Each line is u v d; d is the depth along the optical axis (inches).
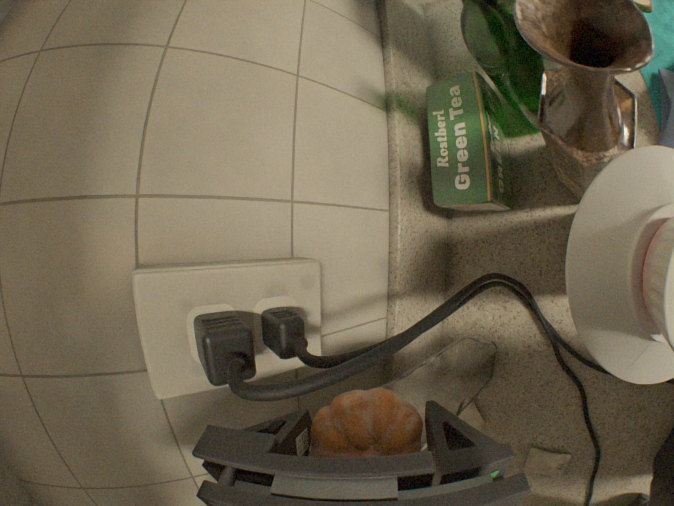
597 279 2.07
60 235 3.50
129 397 4.52
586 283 2.26
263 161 6.71
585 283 2.28
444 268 12.17
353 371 3.45
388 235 10.06
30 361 2.68
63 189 3.45
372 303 9.72
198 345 4.26
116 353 4.42
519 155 8.94
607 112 2.43
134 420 4.50
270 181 6.89
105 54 3.35
